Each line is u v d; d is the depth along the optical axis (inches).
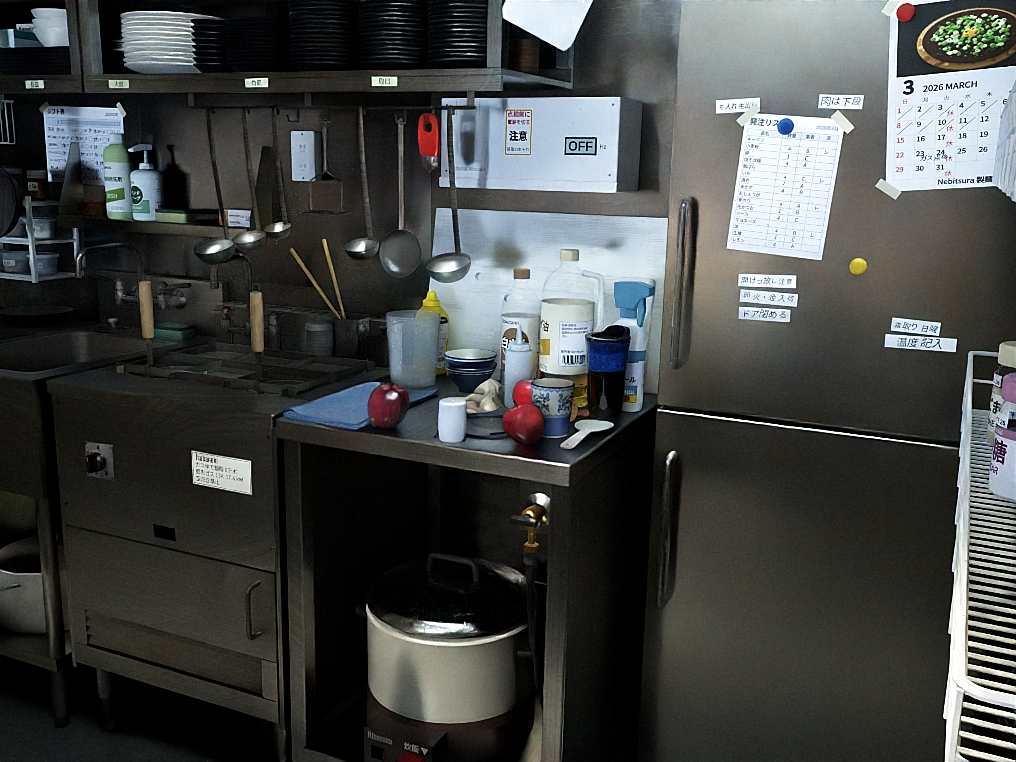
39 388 84.26
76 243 111.84
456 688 74.00
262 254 101.77
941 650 68.85
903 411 66.86
